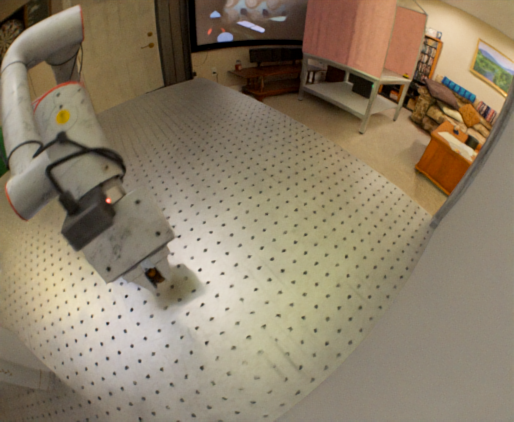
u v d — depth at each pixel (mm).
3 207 360
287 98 2721
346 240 357
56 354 181
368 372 144
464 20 1252
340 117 2431
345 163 500
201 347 239
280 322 268
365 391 115
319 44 1910
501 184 131
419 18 1403
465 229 188
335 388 164
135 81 1844
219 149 513
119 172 205
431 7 1596
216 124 599
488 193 163
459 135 1622
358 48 1597
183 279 301
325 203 410
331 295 293
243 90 2682
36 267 270
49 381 136
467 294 99
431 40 1986
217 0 1622
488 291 74
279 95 2786
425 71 2452
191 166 469
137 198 214
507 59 977
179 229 359
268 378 217
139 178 441
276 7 2033
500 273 71
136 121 633
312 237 359
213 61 2243
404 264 324
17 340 151
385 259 332
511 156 121
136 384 191
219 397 197
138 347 227
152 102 744
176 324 256
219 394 200
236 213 386
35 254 288
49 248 304
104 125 635
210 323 262
